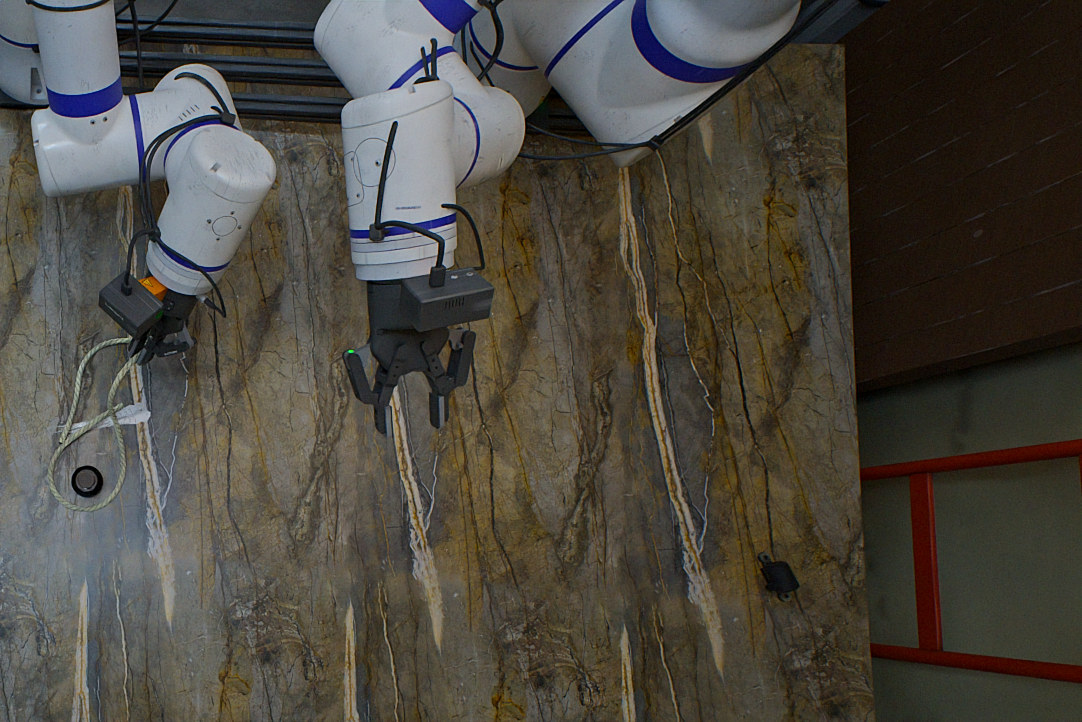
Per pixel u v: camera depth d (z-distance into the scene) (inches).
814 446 44.59
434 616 44.25
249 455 46.08
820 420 44.78
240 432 46.30
